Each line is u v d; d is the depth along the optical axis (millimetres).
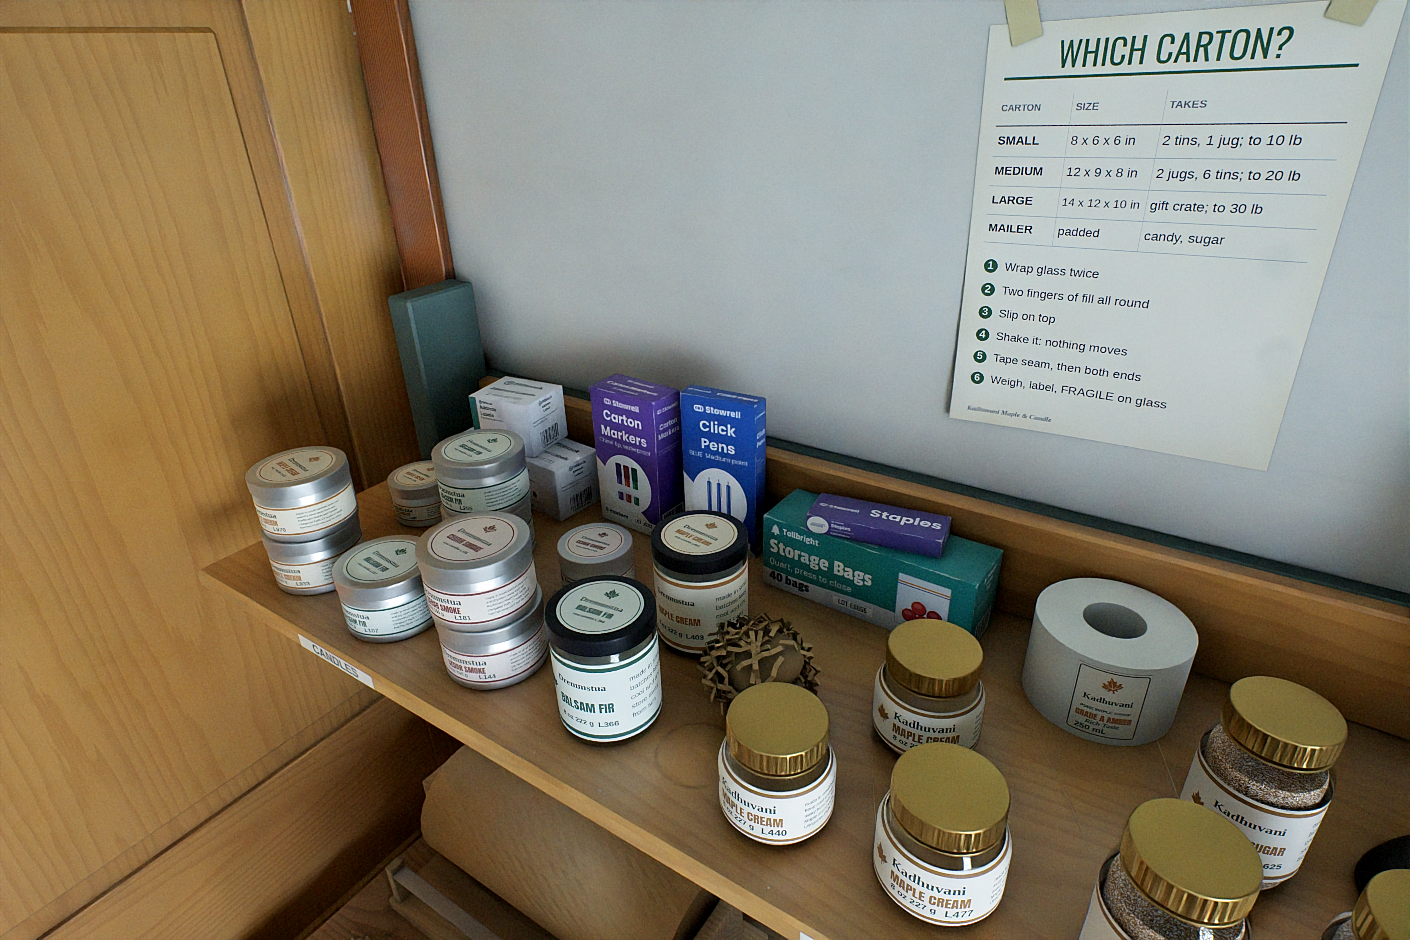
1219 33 469
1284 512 551
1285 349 513
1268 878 429
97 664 805
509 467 707
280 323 876
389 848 1209
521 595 584
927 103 575
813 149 637
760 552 755
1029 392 615
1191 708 565
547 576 735
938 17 550
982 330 616
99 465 765
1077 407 600
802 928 434
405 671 626
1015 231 576
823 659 623
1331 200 471
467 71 807
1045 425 618
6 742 756
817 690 593
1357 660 529
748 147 667
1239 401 539
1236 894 325
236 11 773
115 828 859
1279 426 532
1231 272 513
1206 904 326
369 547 684
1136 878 347
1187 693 578
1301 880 448
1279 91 465
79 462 751
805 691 486
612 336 840
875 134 605
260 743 979
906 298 643
